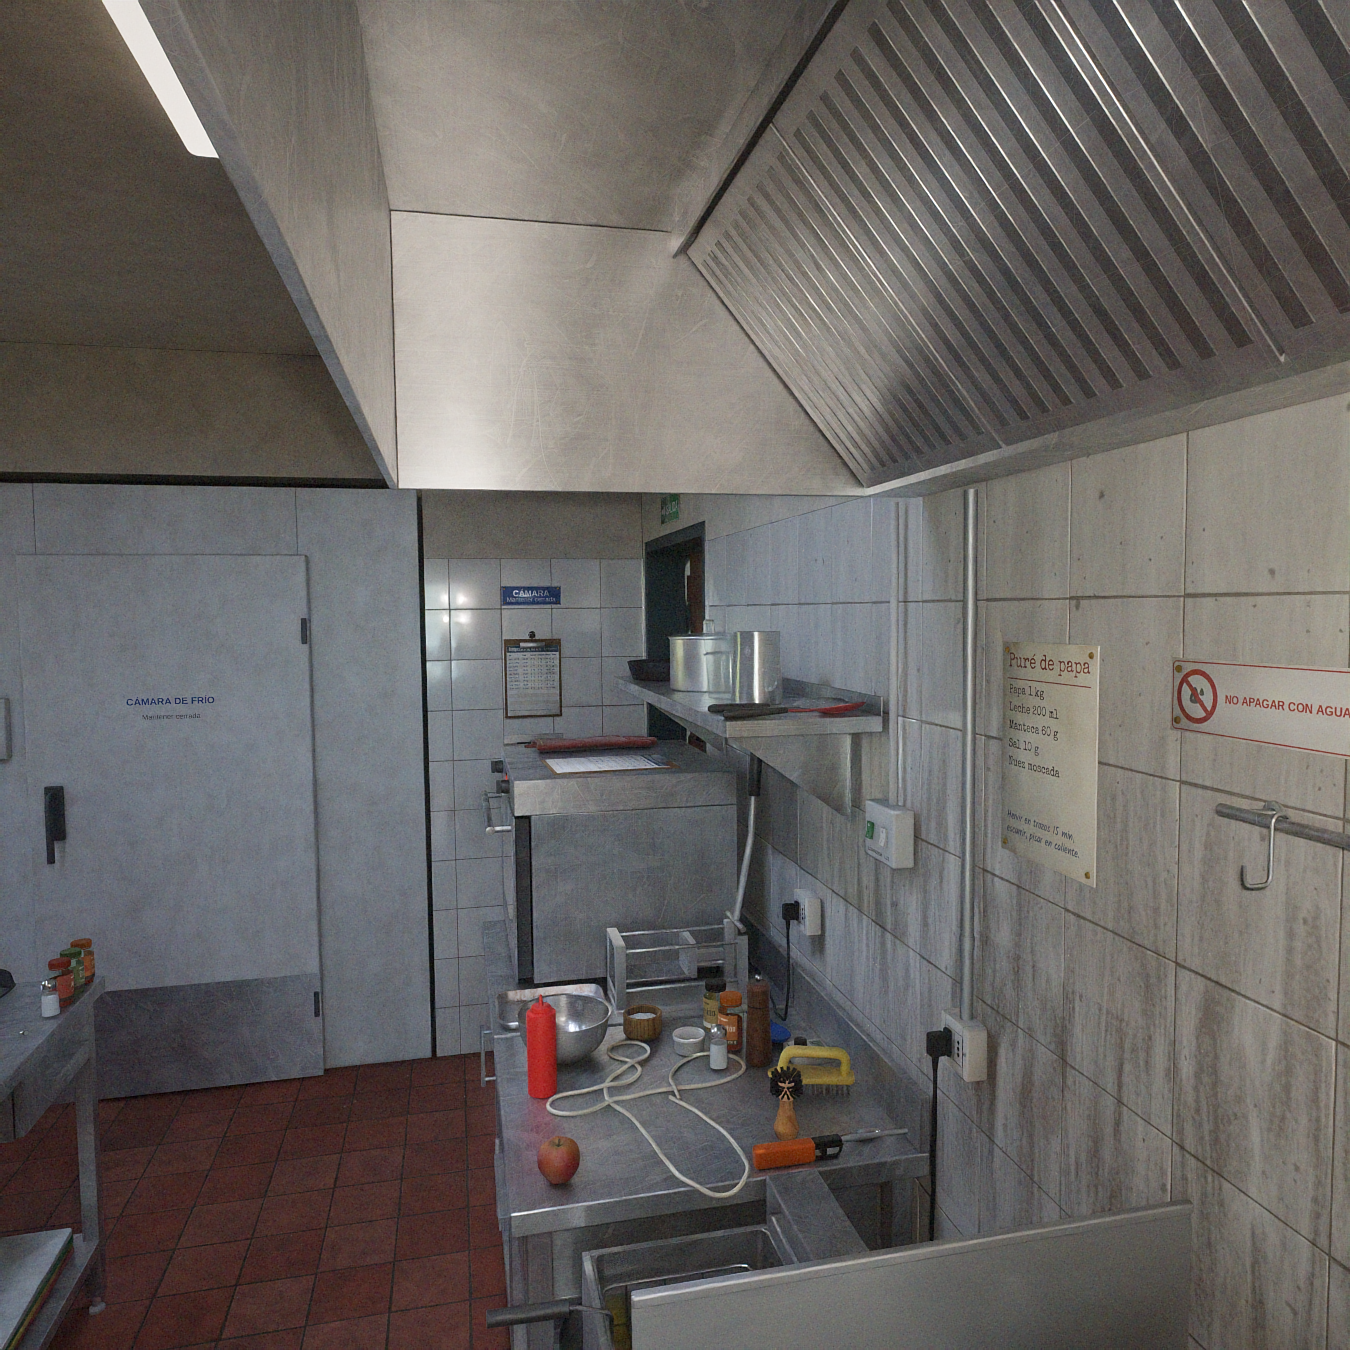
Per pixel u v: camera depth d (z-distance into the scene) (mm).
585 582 4028
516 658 3969
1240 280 772
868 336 1263
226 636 3665
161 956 3680
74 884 3599
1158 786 1104
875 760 1850
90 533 3609
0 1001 2389
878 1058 1801
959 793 1543
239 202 2345
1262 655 958
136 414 3622
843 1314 934
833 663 2043
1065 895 1279
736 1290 902
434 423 1451
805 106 1042
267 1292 2629
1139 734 1133
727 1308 907
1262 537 954
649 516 3915
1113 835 1182
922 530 1647
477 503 3914
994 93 831
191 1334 2478
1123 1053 1174
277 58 471
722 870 2425
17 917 3631
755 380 1556
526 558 3972
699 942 2423
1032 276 952
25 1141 3394
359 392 862
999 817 1431
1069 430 1072
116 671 3588
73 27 1641
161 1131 3453
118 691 3594
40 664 3531
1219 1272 1033
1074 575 1244
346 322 765
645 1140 1697
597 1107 1794
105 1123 3510
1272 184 695
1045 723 1295
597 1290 1421
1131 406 971
